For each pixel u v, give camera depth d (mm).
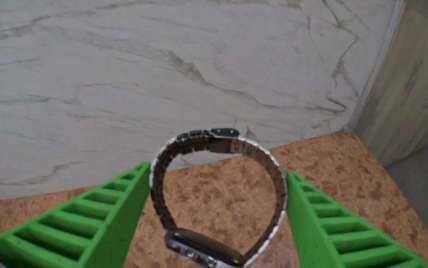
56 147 362
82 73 283
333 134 578
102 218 64
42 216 52
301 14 307
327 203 76
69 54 256
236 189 465
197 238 85
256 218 411
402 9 308
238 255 90
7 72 230
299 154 530
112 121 361
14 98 263
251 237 382
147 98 350
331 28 336
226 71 354
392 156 1227
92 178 455
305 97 449
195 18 277
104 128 367
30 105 284
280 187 98
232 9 280
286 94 428
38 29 213
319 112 500
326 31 339
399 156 1301
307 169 494
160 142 431
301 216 74
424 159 1335
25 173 381
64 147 368
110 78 304
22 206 412
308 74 403
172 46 298
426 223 945
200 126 429
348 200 421
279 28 318
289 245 364
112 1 228
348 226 63
